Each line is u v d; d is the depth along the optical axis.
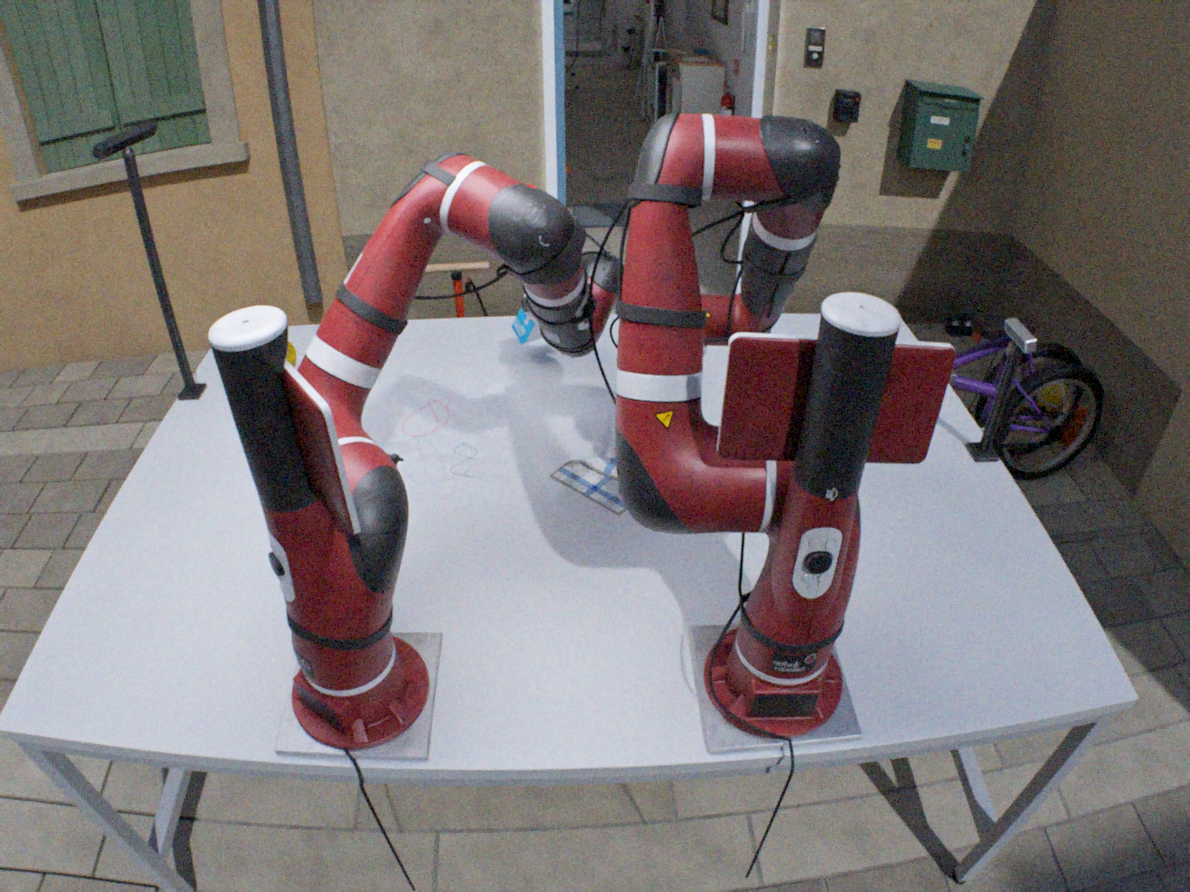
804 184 0.841
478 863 1.638
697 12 5.808
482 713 1.081
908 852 1.615
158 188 3.027
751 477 0.915
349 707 0.998
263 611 1.224
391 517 0.900
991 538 1.352
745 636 1.017
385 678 1.021
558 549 1.349
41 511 2.573
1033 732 1.074
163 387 3.262
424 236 0.993
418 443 1.593
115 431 2.998
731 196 0.872
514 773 1.015
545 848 1.673
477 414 1.675
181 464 1.539
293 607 0.911
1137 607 2.174
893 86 2.955
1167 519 2.404
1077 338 2.951
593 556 1.335
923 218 3.347
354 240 3.266
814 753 1.021
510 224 0.927
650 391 0.906
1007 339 2.493
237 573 1.292
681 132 0.835
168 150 2.963
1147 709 1.857
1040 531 1.363
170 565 1.302
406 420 1.659
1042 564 1.292
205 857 1.591
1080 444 2.624
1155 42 2.163
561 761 1.019
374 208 3.185
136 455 2.859
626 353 0.914
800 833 1.684
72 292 3.276
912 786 1.763
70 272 3.210
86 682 1.080
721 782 1.808
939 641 1.166
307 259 3.193
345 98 2.876
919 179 3.226
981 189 3.256
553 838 1.694
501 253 0.956
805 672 0.993
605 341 1.925
